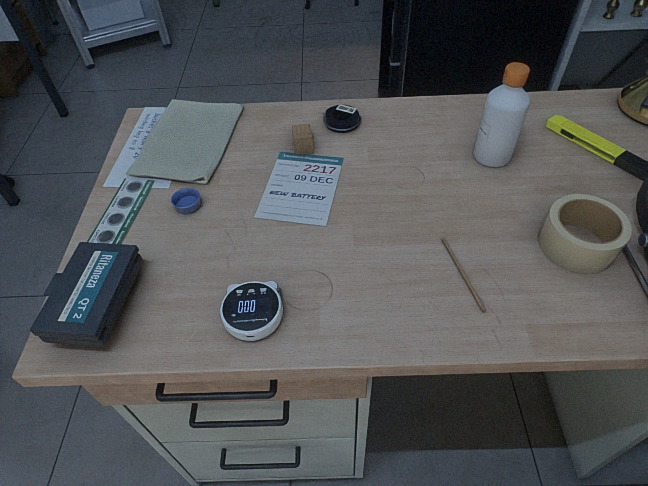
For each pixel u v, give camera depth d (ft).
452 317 1.844
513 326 1.809
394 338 1.795
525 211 2.188
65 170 6.351
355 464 3.335
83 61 8.202
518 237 2.090
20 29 6.138
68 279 1.839
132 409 2.489
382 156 2.475
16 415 4.217
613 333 1.775
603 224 2.023
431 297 1.907
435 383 4.263
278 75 7.678
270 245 2.113
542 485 3.704
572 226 2.119
